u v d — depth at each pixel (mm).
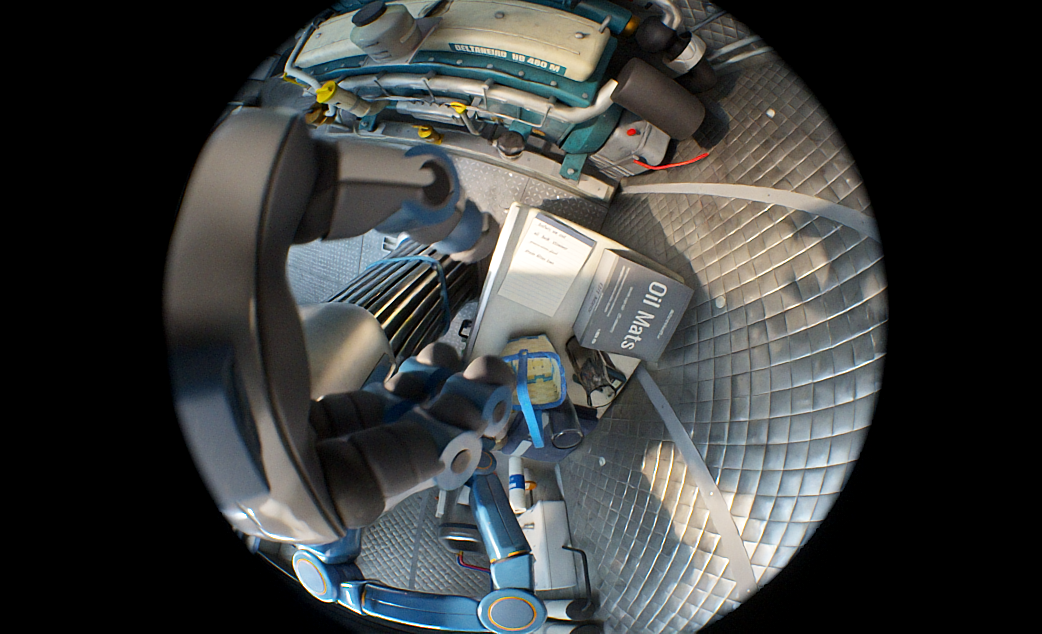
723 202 482
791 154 213
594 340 546
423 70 391
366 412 68
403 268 644
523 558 230
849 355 106
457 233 82
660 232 779
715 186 511
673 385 549
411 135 889
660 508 396
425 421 70
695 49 204
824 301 181
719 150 480
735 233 438
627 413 690
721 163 479
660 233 778
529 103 481
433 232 74
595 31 270
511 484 806
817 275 199
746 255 399
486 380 88
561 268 555
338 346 253
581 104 458
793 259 262
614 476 614
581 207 1292
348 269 1354
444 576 912
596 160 918
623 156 773
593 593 355
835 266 151
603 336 543
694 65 259
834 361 140
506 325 620
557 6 257
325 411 57
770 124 246
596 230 1352
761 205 347
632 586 281
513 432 757
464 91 457
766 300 330
